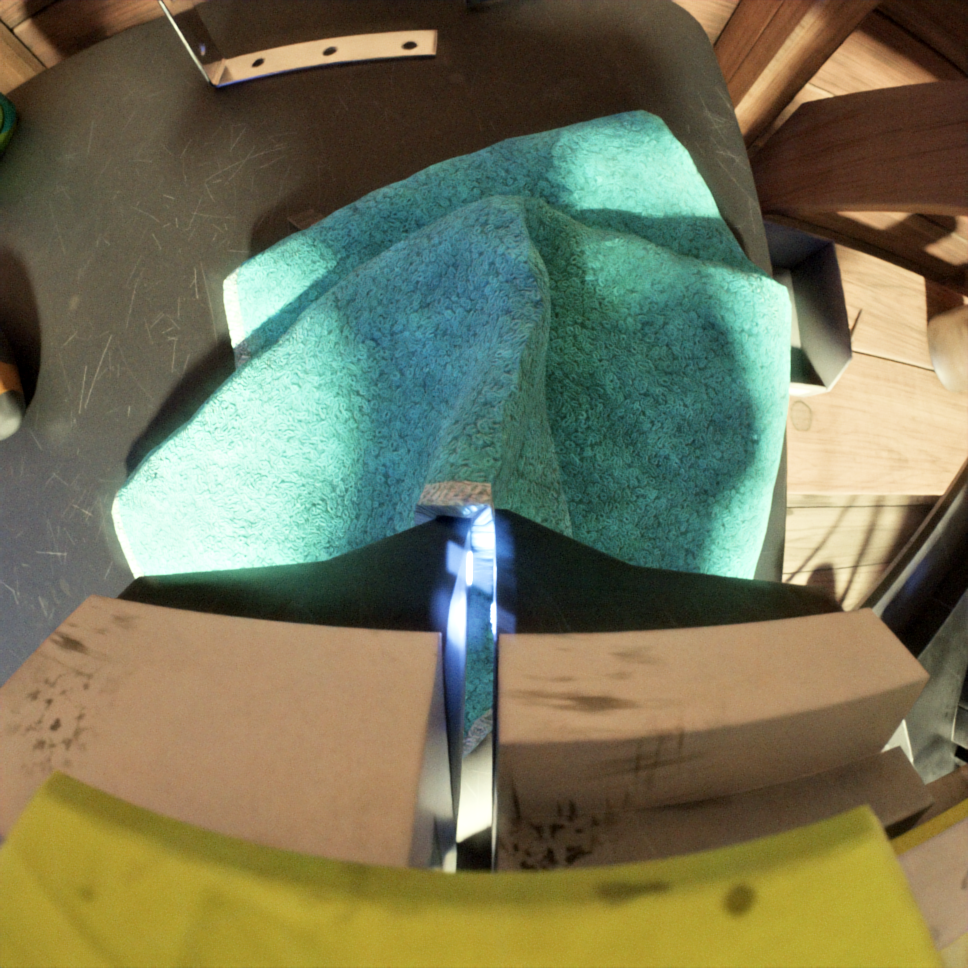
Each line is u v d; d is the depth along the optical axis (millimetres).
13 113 129
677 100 153
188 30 109
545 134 131
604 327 124
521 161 128
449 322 111
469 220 107
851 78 254
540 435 116
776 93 241
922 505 940
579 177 130
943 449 411
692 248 135
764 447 130
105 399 144
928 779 114
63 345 143
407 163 148
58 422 143
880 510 928
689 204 133
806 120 242
